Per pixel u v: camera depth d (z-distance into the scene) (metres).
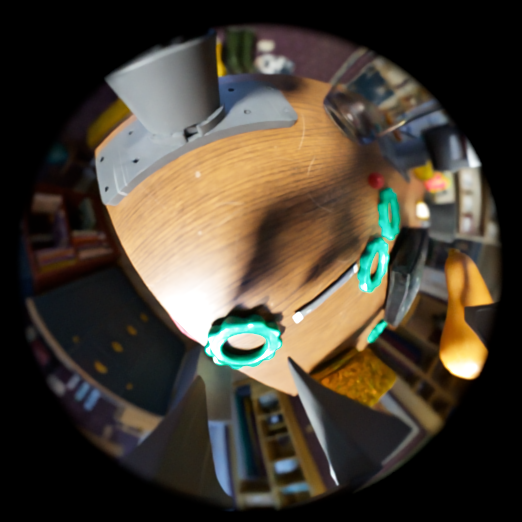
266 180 0.077
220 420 0.463
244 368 0.133
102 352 0.253
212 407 0.537
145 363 0.513
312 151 0.074
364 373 0.119
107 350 0.294
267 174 0.075
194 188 0.067
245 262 0.091
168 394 0.482
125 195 0.051
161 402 0.384
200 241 0.079
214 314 0.098
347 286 0.129
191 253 0.080
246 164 0.070
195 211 0.073
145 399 0.306
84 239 0.317
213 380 0.790
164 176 0.058
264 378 0.155
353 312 0.153
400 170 0.093
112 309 0.478
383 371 0.098
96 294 0.383
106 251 0.527
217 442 0.495
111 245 0.587
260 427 0.765
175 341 0.956
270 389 1.259
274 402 1.088
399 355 0.669
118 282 0.627
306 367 0.175
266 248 0.092
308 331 0.135
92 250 0.388
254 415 0.983
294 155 0.073
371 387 0.089
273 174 0.076
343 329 0.161
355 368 0.138
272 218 0.086
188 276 0.084
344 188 0.091
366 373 0.117
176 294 0.086
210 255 0.084
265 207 0.083
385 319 0.187
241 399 1.266
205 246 0.081
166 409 0.364
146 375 0.452
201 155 0.060
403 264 0.109
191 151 0.057
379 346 1.000
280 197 0.083
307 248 0.100
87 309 0.276
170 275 0.080
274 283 0.102
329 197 0.090
